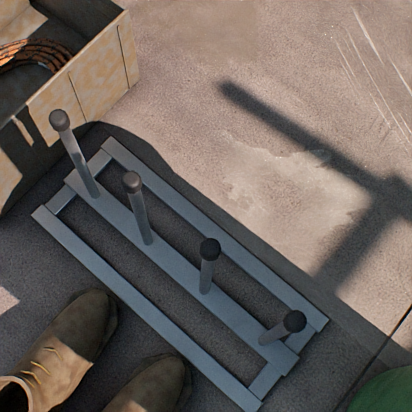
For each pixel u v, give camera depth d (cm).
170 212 98.3
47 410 77.0
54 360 79.8
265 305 93.2
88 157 101.5
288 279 94.7
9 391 84.0
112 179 100.2
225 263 95.5
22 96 103.8
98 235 96.7
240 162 101.6
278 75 107.8
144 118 104.3
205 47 109.6
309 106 105.7
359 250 96.6
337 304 93.5
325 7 113.4
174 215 98.1
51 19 109.6
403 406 62.2
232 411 87.6
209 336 91.4
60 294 93.3
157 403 80.1
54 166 100.8
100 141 102.6
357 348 91.1
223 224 97.8
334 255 96.2
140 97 105.7
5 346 90.3
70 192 98.0
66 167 100.8
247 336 89.4
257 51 109.5
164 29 110.9
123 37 90.3
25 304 92.6
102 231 97.0
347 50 110.0
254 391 87.5
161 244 94.1
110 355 90.2
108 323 88.9
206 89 106.5
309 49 109.9
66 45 106.5
